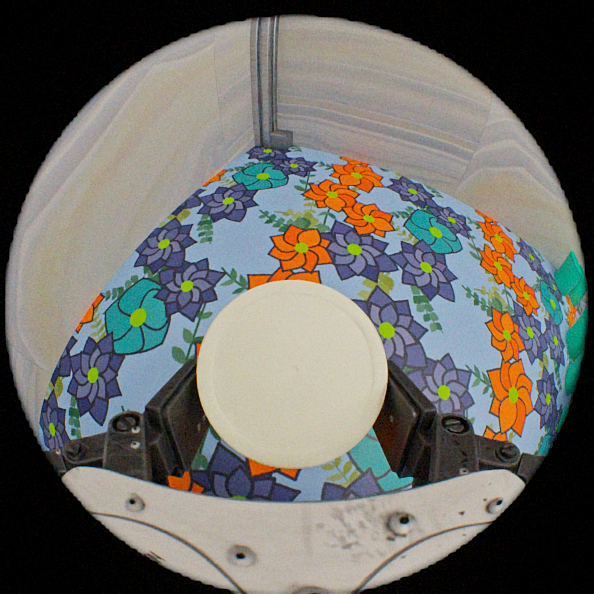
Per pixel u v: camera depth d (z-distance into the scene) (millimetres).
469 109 232
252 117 398
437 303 267
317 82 320
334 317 89
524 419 185
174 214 335
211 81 249
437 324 252
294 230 317
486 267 306
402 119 323
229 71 262
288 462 70
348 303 91
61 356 208
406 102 290
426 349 236
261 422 75
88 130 131
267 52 256
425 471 54
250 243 303
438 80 216
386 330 247
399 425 69
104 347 222
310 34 218
